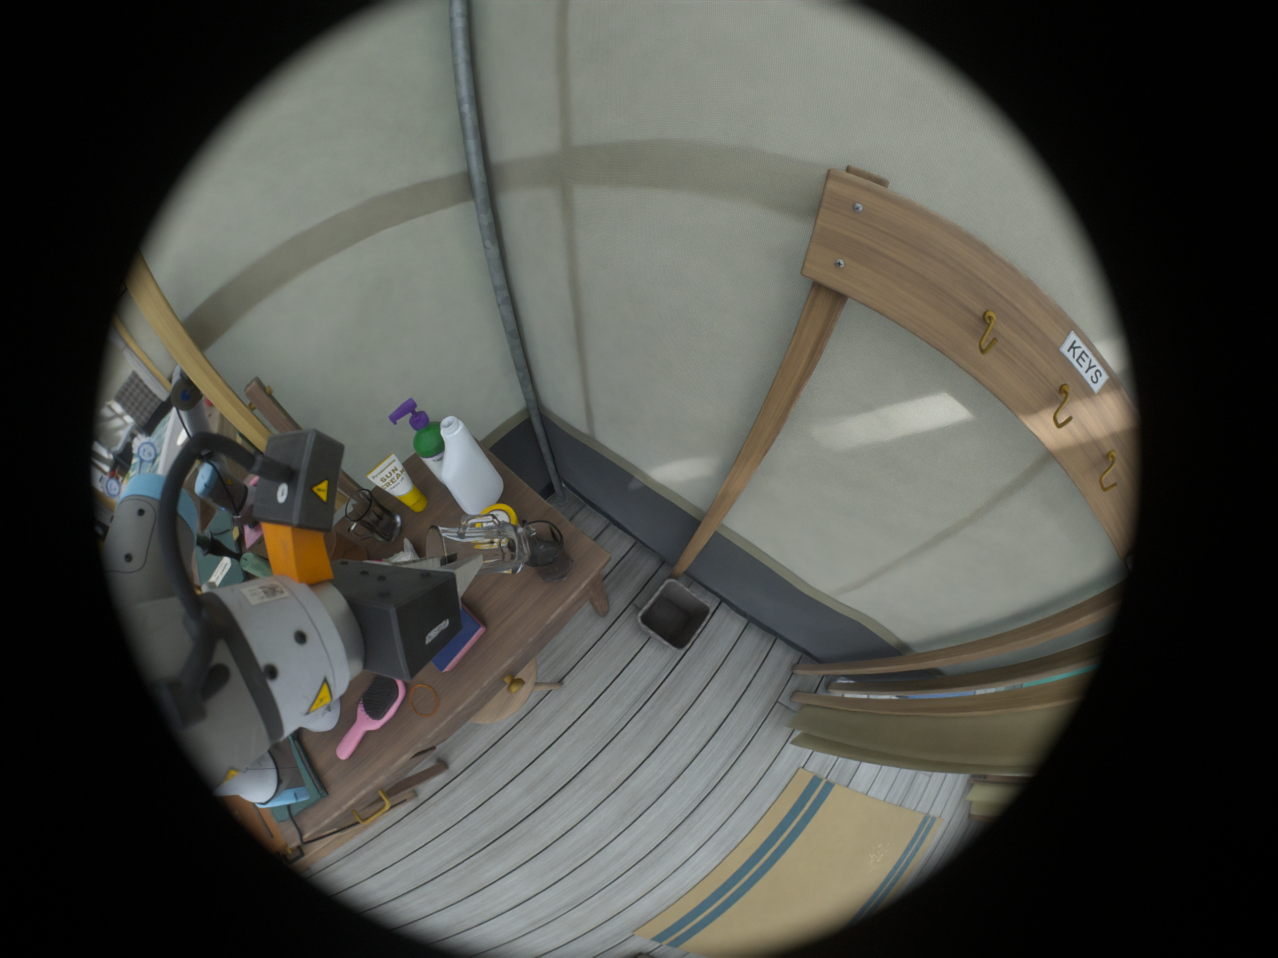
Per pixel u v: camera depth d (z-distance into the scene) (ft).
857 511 1.245
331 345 1.206
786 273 0.847
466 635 1.160
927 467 0.844
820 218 0.495
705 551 2.772
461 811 1.741
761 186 0.666
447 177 1.134
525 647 1.243
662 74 0.484
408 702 0.987
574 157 0.958
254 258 0.558
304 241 0.747
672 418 1.844
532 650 1.420
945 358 0.598
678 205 0.903
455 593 0.507
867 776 1.701
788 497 1.564
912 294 0.451
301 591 0.237
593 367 2.035
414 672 0.320
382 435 1.810
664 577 3.780
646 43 0.386
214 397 0.534
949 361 0.591
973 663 0.924
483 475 1.513
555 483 4.004
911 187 0.359
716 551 2.620
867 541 1.291
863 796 1.502
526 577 1.446
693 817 1.840
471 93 0.720
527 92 0.727
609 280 1.414
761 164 0.603
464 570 0.694
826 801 1.632
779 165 0.574
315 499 0.278
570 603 1.420
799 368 0.897
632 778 2.228
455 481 1.364
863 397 0.940
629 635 3.334
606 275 1.401
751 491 1.764
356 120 0.496
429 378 1.939
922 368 0.686
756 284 0.958
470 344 2.092
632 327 1.553
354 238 0.967
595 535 4.150
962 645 0.896
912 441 0.853
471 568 0.763
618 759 2.386
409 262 1.331
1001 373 0.347
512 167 1.150
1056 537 0.369
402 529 1.576
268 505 0.238
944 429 0.718
